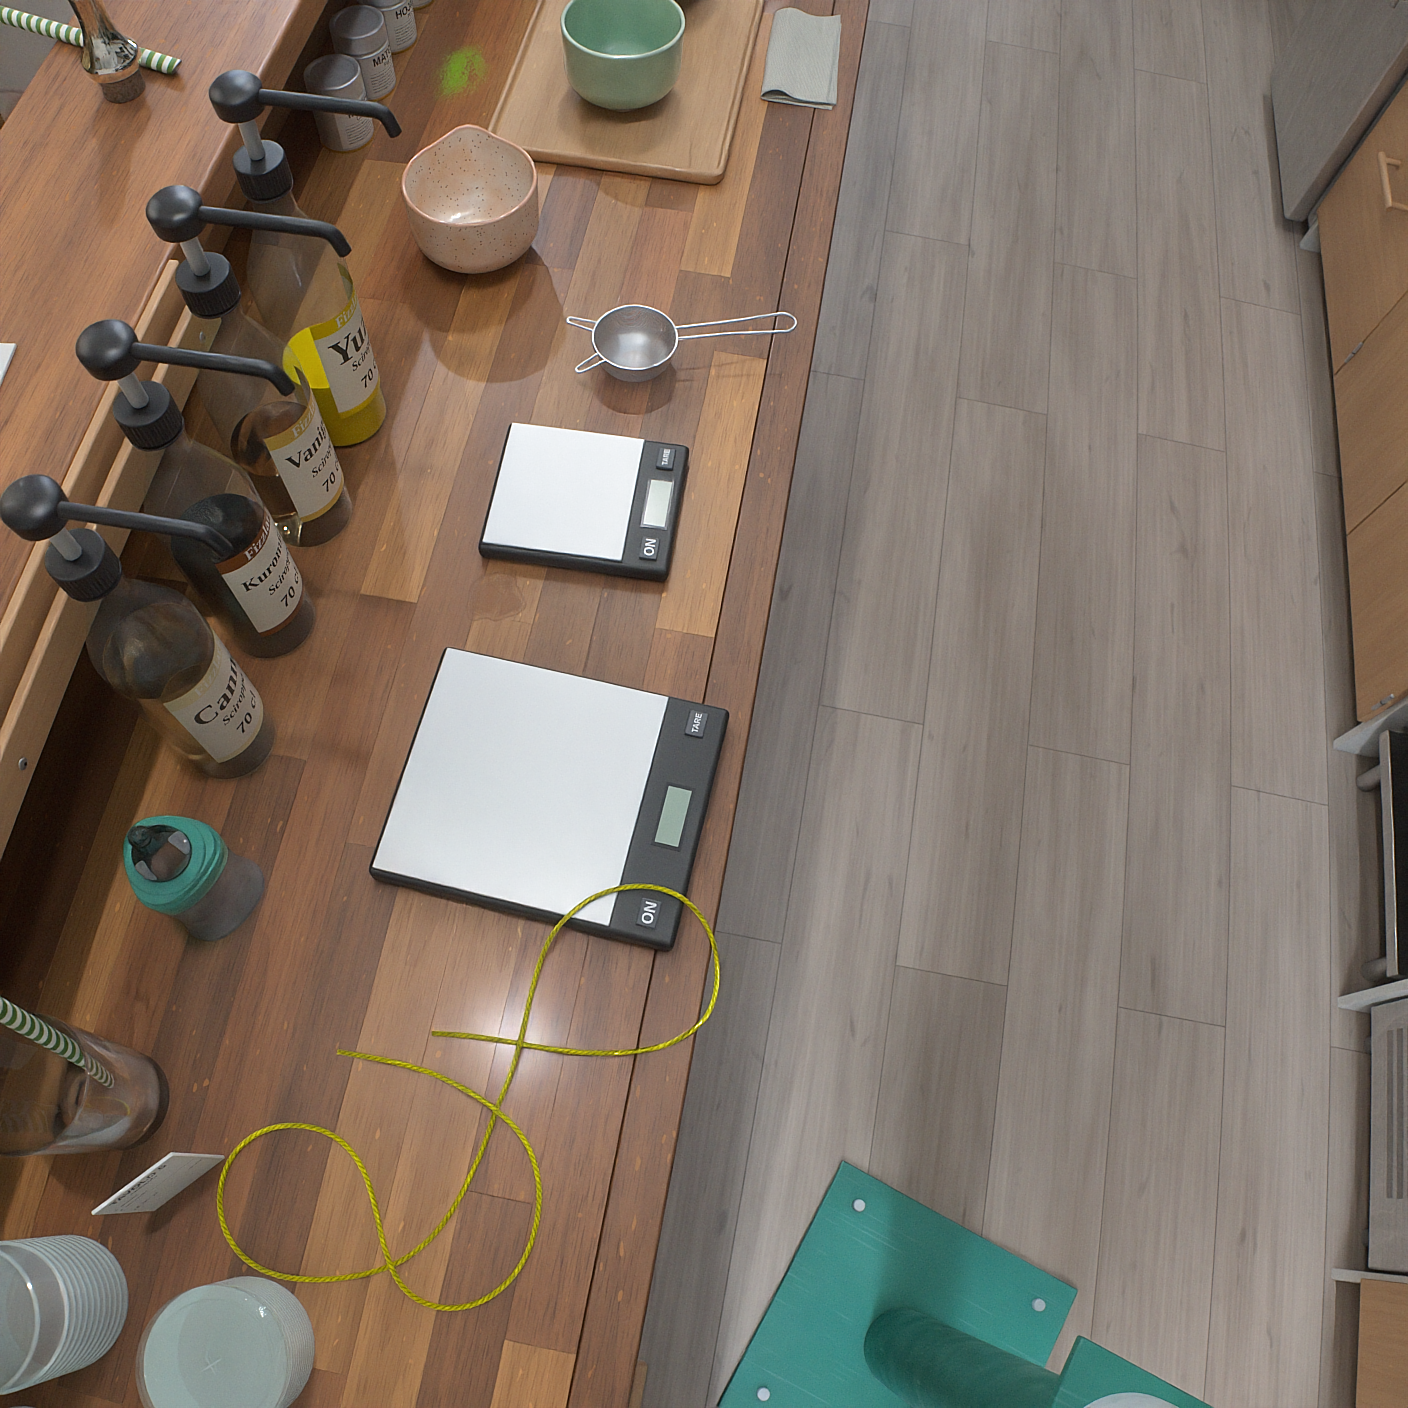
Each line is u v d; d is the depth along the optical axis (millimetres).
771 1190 1525
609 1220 659
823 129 952
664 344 855
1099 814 1704
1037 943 1639
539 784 720
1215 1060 1584
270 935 712
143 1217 656
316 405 702
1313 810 1711
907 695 1765
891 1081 1573
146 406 548
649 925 692
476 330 871
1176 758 1736
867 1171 1534
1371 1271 1488
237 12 709
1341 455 1818
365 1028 694
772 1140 1547
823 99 958
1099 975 1624
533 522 788
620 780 722
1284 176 2090
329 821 737
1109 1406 775
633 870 706
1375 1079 1503
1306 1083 1573
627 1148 672
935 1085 1572
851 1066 1580
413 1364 632
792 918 1648
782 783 1716
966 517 1875
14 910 716
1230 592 1836
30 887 721
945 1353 1152
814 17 998
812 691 1766
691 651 779
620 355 862
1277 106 2159
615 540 784
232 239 904
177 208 528
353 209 915
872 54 2265
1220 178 2164
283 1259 649
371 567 799
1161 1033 1596
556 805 716
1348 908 1659
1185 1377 1446
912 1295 1470
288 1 713
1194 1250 1499
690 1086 1570
